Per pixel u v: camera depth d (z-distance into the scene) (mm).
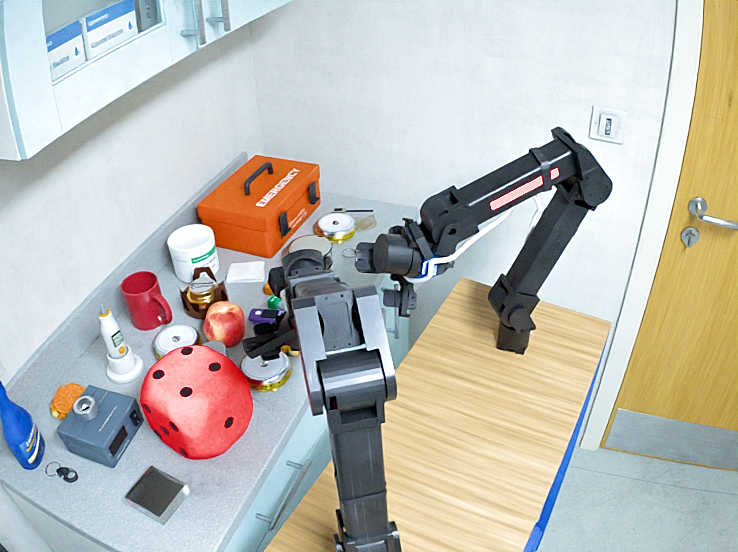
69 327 1185
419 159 1687
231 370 1007
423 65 1521
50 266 1125
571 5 1297
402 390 1123
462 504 932
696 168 1413
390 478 976
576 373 1139
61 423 1005
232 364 1023
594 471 2029
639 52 1301
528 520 902
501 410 1078
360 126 1688
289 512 1236
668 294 1652
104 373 1195
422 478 974
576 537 1832
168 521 934
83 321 1225
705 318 1649
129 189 1314
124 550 885
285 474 1178
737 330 1627
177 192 1489
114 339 1130
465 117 1567
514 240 1733
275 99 1726
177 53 939
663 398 1872
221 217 1459
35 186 1041
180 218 1494
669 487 1942
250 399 1042
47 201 1081
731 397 1769
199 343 1234
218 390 970
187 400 945
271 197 1478
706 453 1940
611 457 2070
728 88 1256
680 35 1219
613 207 1564
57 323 1171
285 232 1483
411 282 1032
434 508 929
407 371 1159
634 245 1605
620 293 1708
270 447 1057
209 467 1022
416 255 986
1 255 990
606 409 1960
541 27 1357
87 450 997
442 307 1296
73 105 754
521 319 1115
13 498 1055
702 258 1548
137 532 914
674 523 1823
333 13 1512
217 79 1536
